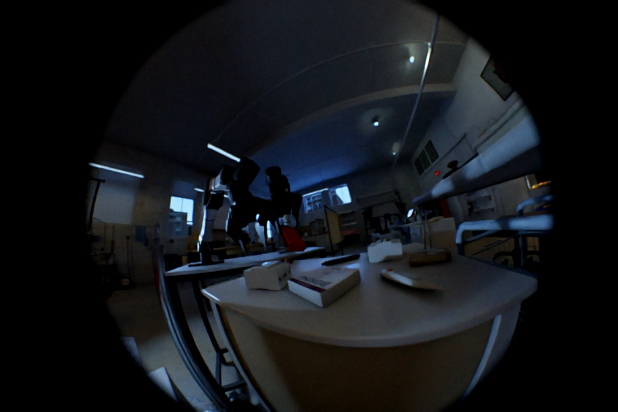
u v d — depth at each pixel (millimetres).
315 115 2728
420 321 68
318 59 1383
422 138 3920
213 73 1068
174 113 1327
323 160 5279
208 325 442
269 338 132
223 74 1181
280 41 936
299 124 2887
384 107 2631
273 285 216
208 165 3605
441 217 1568
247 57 1056
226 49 767
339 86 2041
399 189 6052
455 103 1563
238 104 1969
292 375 110
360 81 1897
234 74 1277
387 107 2620
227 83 1393
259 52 1037
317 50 1198
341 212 7200
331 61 1438
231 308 142
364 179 6871
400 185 6044
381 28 680
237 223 233
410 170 5858
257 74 1450
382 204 6356
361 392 69
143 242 1461
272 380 122
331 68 1593
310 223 7865
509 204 964
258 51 1014
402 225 2110
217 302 162
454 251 1128
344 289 170
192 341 219
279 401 108
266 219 297
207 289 202
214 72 1059
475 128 1358
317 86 2007
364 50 1169
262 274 223
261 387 132
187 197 3131
